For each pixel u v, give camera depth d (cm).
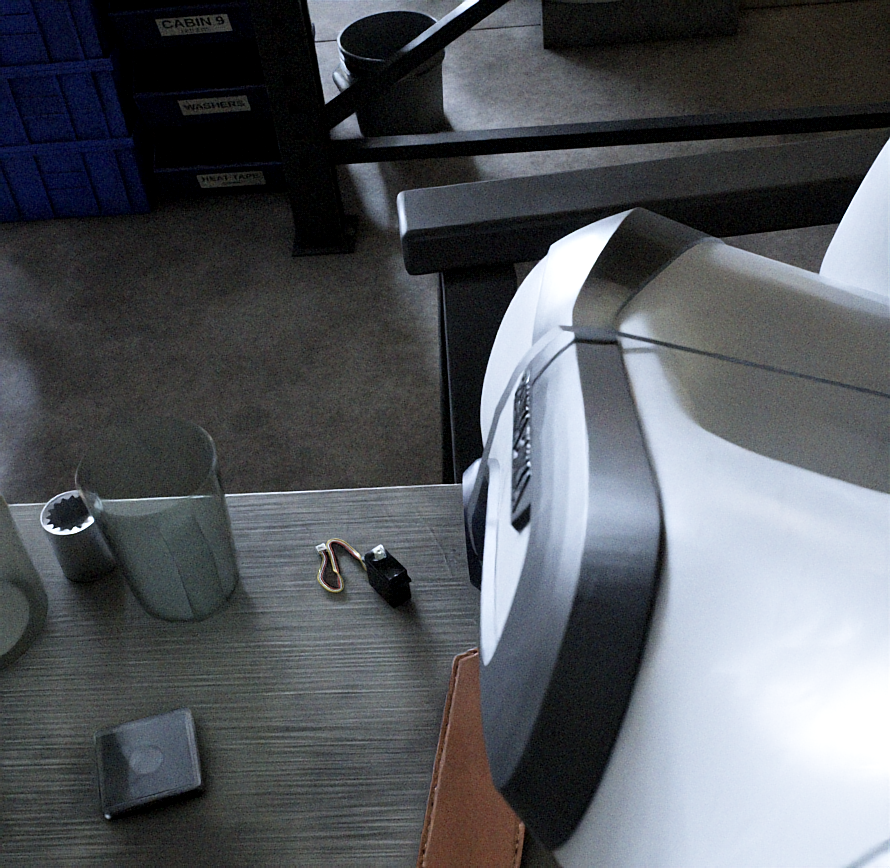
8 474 200.5
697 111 254.1
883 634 16.3
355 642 71.8
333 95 271.5
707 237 37.4
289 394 207.3
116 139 235.3
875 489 33.6
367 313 219.8
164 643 73.0
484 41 281.5
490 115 260.2
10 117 233.7
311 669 70.8
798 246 221.6
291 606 74.0
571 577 20.0
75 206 246.6
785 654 17.0
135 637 73.5
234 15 221.4
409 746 66.8
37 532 80.0
